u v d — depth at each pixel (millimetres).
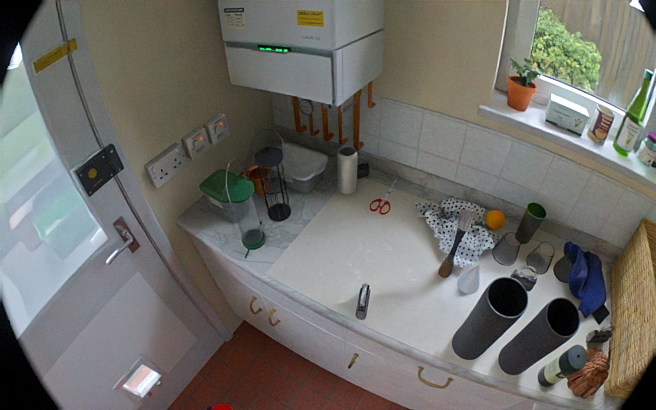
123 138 746
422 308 783
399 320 761
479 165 979
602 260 833
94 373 767
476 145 943
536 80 839
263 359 1503
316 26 656
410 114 1007
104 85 628
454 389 786
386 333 735
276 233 991
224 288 1312
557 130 768
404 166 1139
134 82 713
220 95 1037
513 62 794
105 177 690
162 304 1075
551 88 822
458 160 1014
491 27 698
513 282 557
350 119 1150
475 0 673
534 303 756
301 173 1072
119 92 680
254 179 1054
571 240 905
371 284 847
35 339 528
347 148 1054
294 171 1080
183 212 1063
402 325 750
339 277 866
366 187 1142
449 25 761
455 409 914
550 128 774
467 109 895
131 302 922
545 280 808
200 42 863
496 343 683
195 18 802
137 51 678
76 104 570
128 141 766
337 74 726
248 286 1079
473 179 1024
